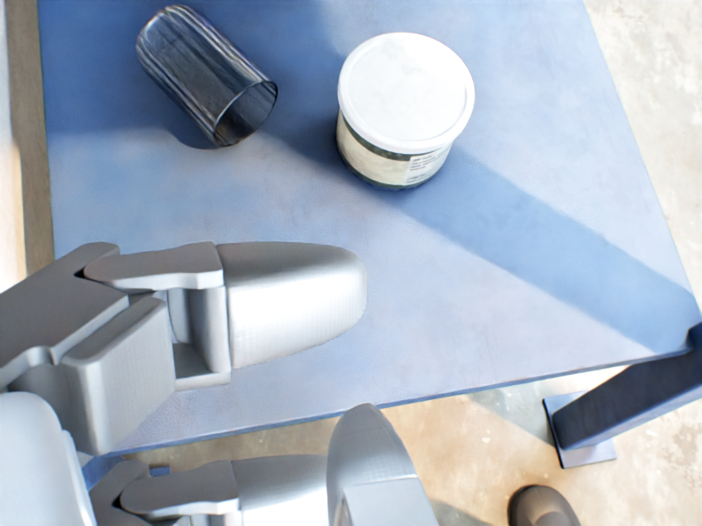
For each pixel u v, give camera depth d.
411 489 0.140
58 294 0.144
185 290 0.165
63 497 0.101
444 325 0.595
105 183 0.611
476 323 0.598
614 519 0.868
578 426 0.833
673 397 0.648
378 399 0.568
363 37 0.689
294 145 0.641
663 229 0.646
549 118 0.677
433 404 0.896
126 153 0.623
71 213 0.598
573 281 0.620
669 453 0.903
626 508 0.874
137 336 0.139
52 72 0.644
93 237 0.593
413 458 0.871
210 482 0.182
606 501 0.874
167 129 0.635
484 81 0.685
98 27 0.665
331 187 0.630
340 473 0.148
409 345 0.586
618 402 0.740
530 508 0.842
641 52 1.123
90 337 0.135
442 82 0.590
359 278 0.168
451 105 0.583
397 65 0.591
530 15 0.718
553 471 0.881
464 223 0.630
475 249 0.622
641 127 1.073
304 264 0.161
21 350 0.127
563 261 0.626
